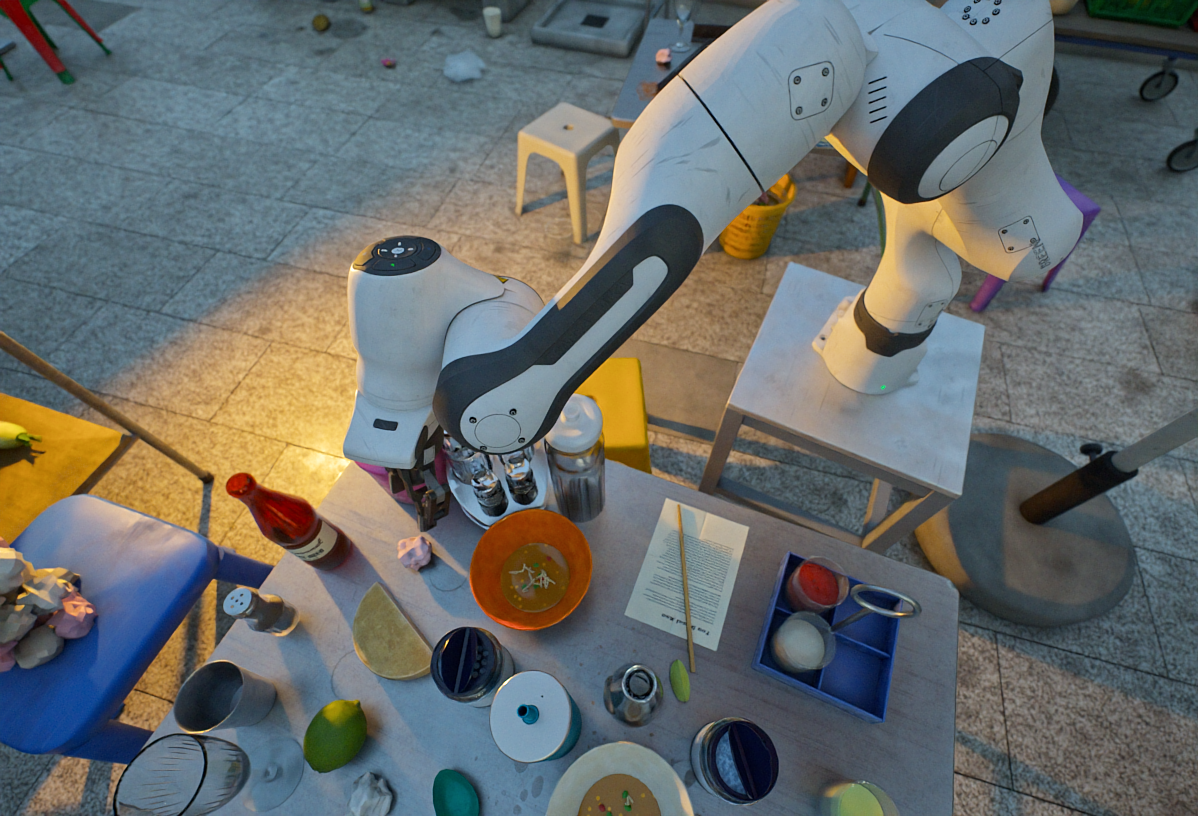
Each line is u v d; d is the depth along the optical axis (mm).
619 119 1356
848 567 747
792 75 351
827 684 664
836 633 671
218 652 679
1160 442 932
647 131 387
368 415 496
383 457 482
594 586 730
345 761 589
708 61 369
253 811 593
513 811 595
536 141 1690
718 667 677
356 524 772
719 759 525
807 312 1014
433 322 459
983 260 638
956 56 368
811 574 680
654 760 574
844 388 921
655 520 781
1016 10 408
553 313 391
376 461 485
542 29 2602
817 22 343
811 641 641
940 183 399
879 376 886
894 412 895
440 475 761
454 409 412
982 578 1164
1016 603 1140
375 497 795
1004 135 391
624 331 406
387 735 632
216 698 625
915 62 374
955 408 901
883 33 387
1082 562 1171
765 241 1878
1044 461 1307
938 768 621
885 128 391
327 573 734
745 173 385
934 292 740
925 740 636
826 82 355
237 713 581
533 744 454
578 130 1717
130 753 786
